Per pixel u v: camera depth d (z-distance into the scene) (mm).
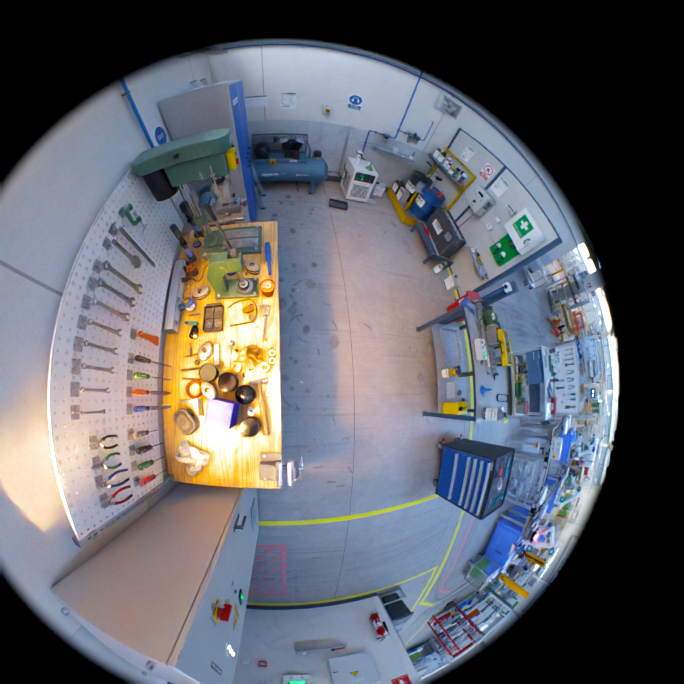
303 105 864
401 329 2051
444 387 1758
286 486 1915
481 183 757
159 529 647
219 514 863
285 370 2013
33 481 225
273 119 1129
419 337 2044
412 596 1667
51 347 340
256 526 1588
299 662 641
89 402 503
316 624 1312
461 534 1783
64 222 267
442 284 2114
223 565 575
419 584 1701
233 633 410
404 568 1765
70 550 247
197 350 1118
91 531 359
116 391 710
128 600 220
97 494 456
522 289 2180
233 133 641
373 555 1812
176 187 638
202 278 1158
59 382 371
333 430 1963
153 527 649
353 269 2113
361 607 1489
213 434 1079
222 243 1139
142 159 369
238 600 634
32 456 249
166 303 1125
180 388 1100
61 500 313
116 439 628
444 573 1696
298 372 2011
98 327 540
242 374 1106
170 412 1089
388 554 1807
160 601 269
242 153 925
